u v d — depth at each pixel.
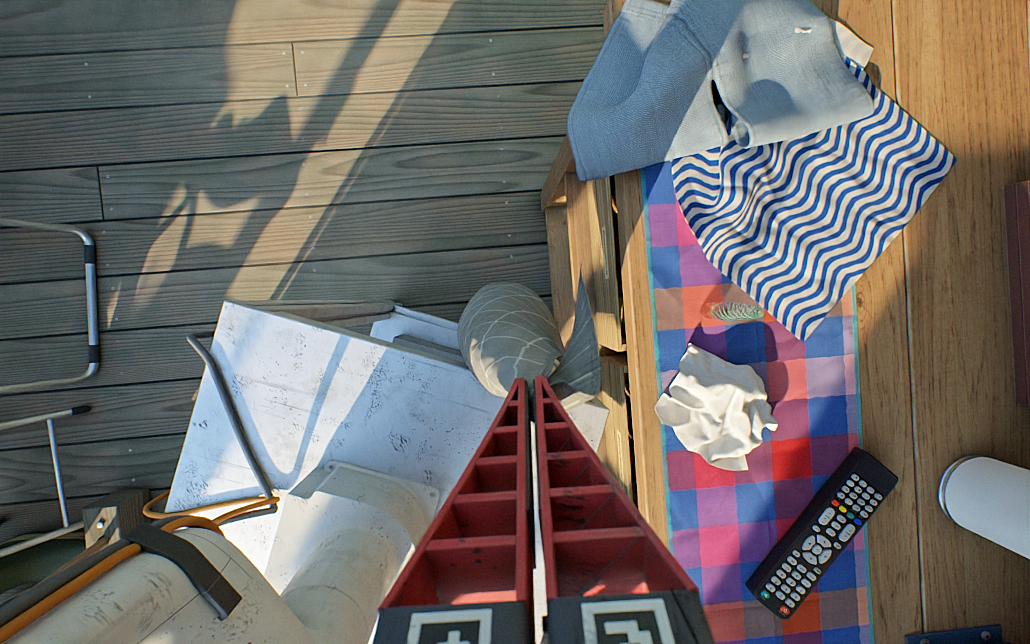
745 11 0.471
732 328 0.506
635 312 0.501
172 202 1.333
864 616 0.525
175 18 1.317
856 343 0.514
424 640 0.105
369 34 1.346
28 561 1.238
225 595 0.275
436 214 1.373
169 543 0.270
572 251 0.956
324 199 1.355
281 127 1.342
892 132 0.508
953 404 0.523
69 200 1.318
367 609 0.378
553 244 1.314
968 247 0.518
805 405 0.513
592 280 0.961
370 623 0.377
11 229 1.313
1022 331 0.513
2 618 0.200
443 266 1.380
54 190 1.315
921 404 0.521
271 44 1.333
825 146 0.502
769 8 0.479
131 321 1.338
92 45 1.308
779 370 0.510
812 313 0.509
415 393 0.538
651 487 0.508
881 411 0.519
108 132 1.318
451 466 0.543
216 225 1.342
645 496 0.509
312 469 0.535
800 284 0.507
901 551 0.526
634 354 0.505
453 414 0.541
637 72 0.489
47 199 1.315
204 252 1.342
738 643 0.518
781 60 0.486
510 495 0.141
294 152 1.349
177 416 1.354
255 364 0.527
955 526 0.528
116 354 1.339
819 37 0.486
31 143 1.308
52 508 1.344
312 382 0.531
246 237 1.347
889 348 0.517
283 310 0.585
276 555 0.461
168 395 1.350
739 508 0.513
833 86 0.486
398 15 1.348
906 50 0.507
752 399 0.487
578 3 1.374
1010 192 0.511
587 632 0.103
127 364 1.342
